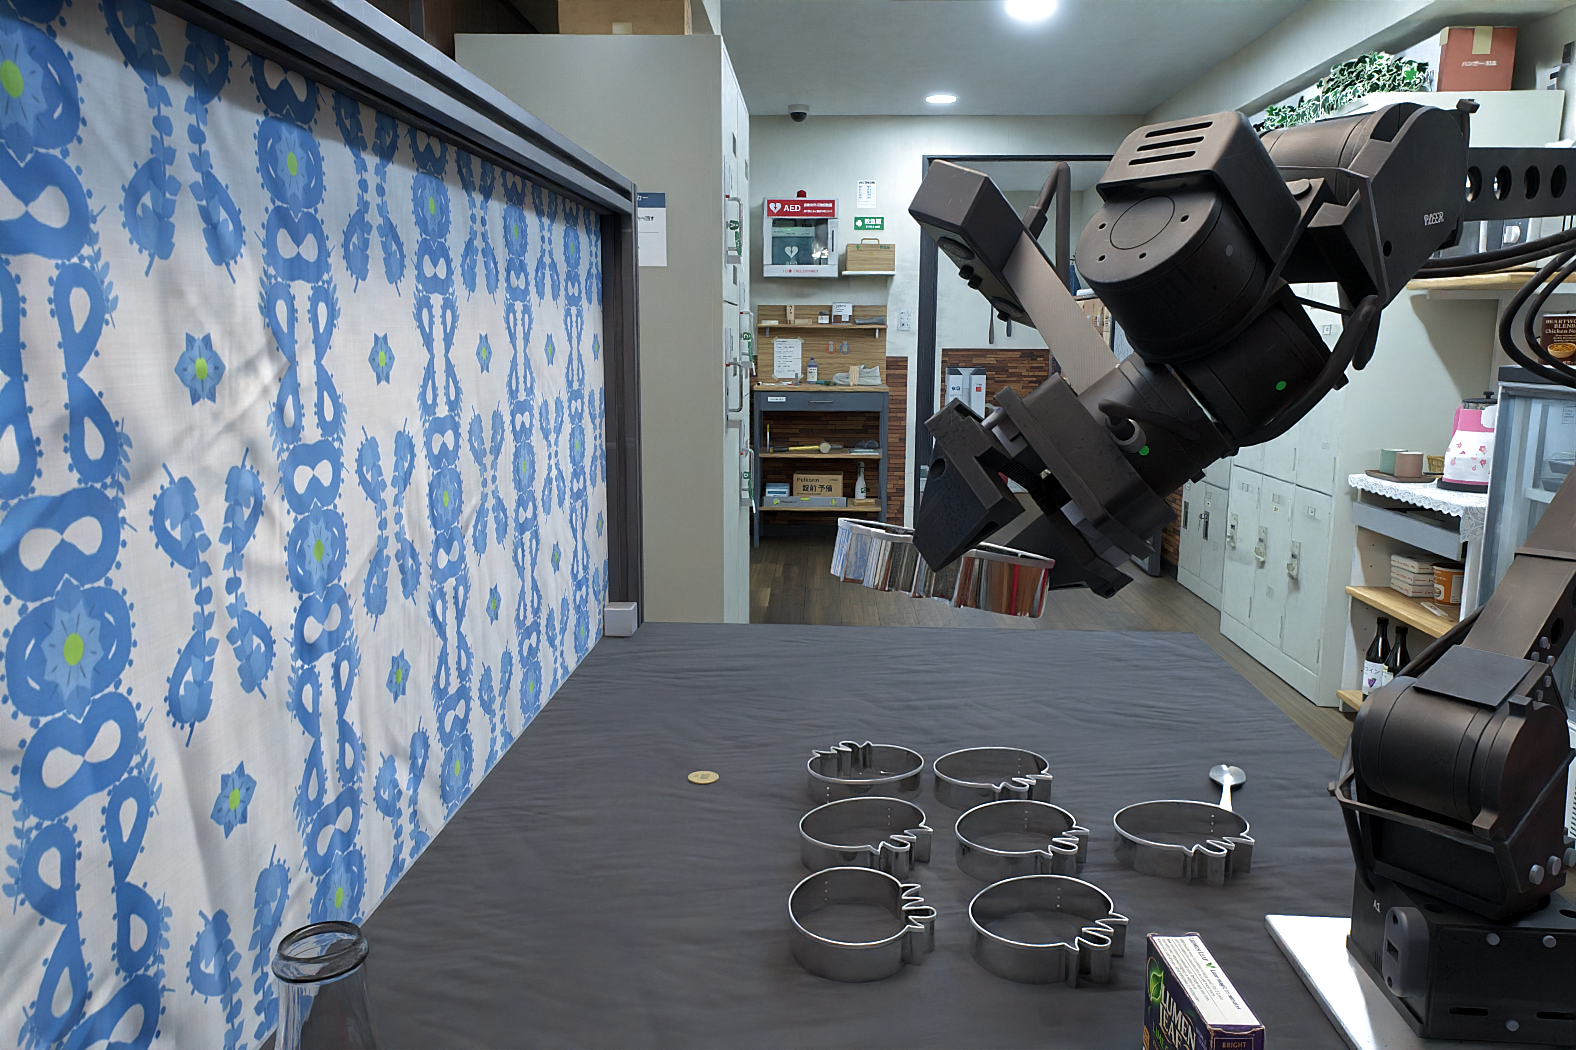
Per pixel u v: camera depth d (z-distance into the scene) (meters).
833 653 1.420
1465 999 0.634
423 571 0.867
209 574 0.580
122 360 0.511
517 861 0.861
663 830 0.915
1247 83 4.689
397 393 0.813
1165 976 0.591
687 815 0.944
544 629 1.210
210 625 0.582
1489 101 3.322
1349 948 0.728
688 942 0.749
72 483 0.480
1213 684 1.307
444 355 0.904
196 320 0.566
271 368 0.638
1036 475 0.517
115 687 0.509
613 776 1.025
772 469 6.543
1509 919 0.635
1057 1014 0.674
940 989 0.698
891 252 6.144
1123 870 0.854
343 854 0.739
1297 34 4.205
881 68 5.124
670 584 2.953
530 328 1.142
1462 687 0.631
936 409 9.797
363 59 0.658
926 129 6.222
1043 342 9.682
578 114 2.767
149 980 0.539
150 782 0.536
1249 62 4.672
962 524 0.466
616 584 1.522
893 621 4.661
